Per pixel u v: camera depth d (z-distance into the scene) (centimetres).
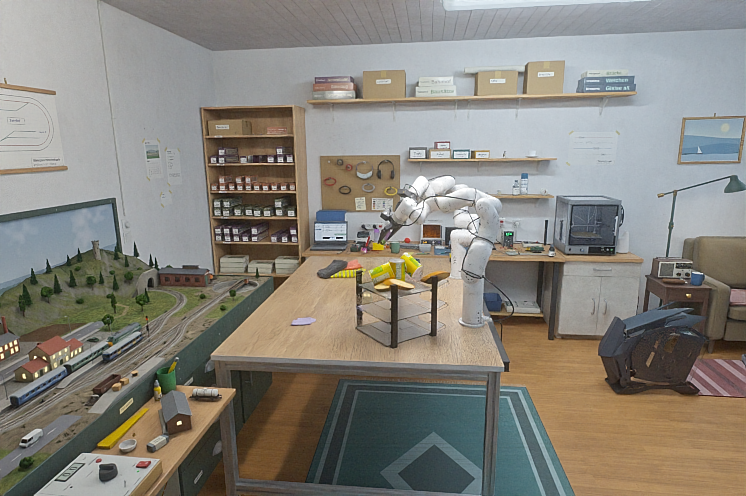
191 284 287.7
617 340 307.5
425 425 281.3
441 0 278.7
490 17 344.2
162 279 289.6
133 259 301.4
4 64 230.7
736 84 396.0
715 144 407.4
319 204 467.5
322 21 349.6
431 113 434.3
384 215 238.1
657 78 403.0
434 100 418.1
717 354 373.1
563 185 432.3
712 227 422.9
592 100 413.6
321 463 248.3
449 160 421.7
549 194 429.9
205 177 439.9
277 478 238.1
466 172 441.5
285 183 430.5
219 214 446.3
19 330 215.4
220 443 238.0
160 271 289.2
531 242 427.8
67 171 272.0
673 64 399.1
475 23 360.1
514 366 356.8
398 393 318.5
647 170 419.9
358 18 342.7
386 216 237.3
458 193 212.1
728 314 363.4
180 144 394.8
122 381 162.6
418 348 192.7
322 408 302.0
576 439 266.9
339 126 448.2
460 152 420.9
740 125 401.6
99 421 146.3
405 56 426.6
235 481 202.7
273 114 451.8
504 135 429.8
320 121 449.6
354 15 334.9
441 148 422.8
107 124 305.1
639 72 403.9
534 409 297.1
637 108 410.1
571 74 411.4
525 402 305.4
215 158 434.0
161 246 369.2
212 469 232.7
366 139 447.4
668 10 331.7
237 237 448.3
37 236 251.3
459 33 391.1
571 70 410.7
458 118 432.0
